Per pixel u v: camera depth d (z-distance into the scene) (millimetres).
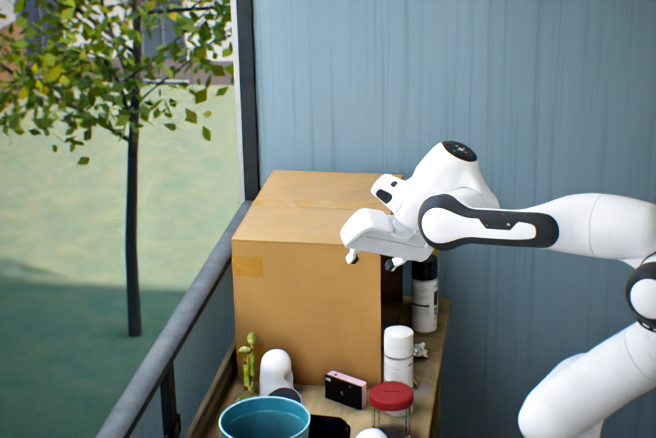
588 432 2370
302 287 2919
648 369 2186
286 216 3030
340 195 3155
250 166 3445
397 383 2776
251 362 2956
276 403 2616
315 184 3233
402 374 2826
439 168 2342
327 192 3177
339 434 2680
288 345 2979
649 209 2148
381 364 3088
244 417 2613
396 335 2803
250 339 2921
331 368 2982
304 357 2983
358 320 2925
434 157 2350
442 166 2339
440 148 2347
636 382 2210
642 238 2137
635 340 2195
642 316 2111
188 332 2781
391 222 2465
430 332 3247
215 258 3110
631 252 2159
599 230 2167
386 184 2429
